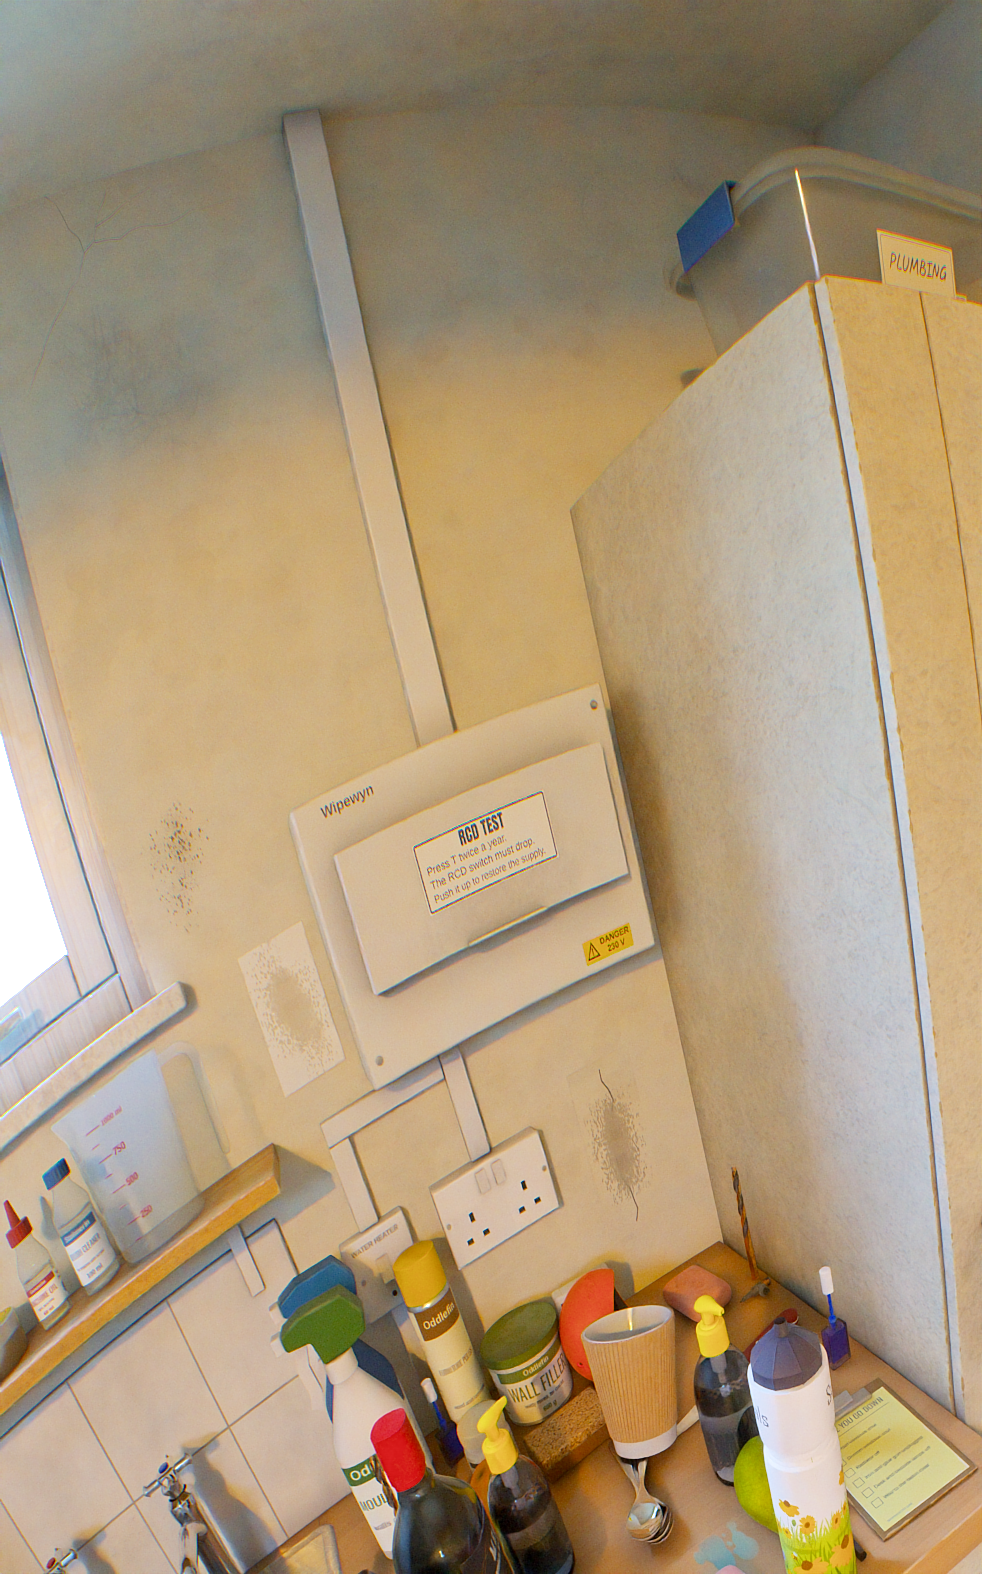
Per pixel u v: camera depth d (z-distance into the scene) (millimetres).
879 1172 803
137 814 589
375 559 603
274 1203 840
